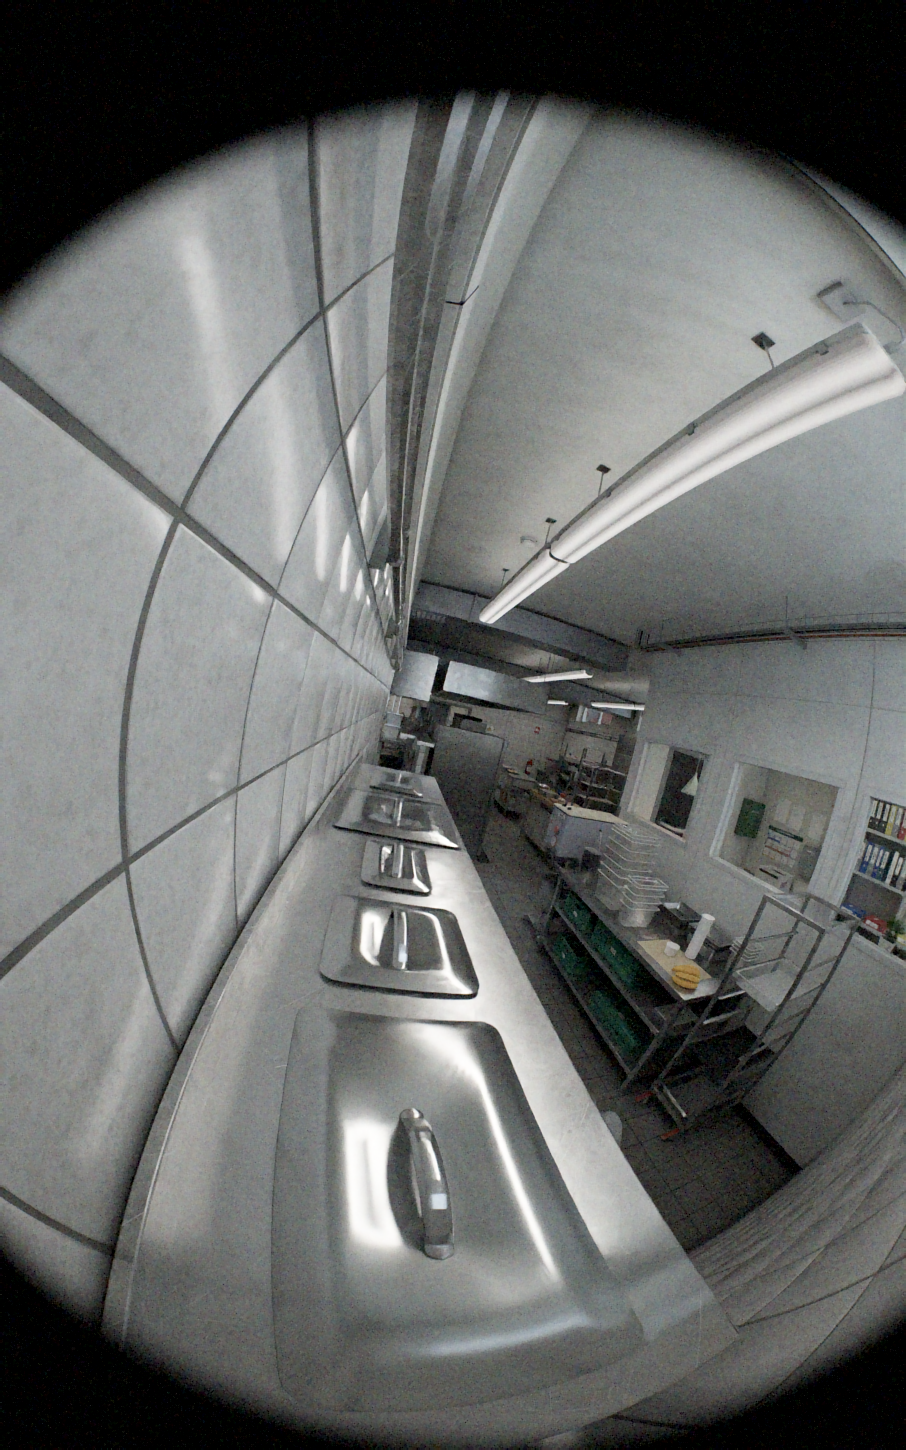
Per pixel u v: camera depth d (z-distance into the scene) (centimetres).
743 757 236.7
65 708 6.4
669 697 333.8
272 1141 12.3
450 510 189.2
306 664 39.2
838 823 151.9
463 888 59.9
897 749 116.8
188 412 5.7
